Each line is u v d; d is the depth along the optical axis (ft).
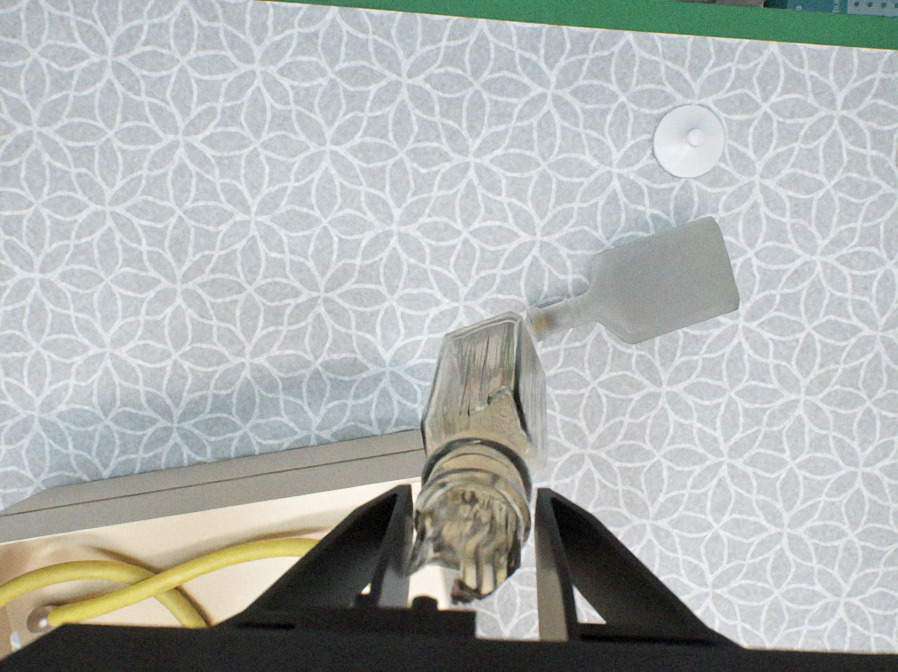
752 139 1.558
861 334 1.609
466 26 1.529
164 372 1.615
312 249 1.584
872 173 1.567
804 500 1.653
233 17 1.526
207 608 1.436
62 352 1.610
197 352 1.610
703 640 0.318
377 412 1.627
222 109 1.549
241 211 1.574
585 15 1.538
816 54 1.538
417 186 1.568
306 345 1.609
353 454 1.457
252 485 1.327
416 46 1.534
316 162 1.562
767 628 1.690
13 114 1.549
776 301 1.600
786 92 1.547
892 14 3.795
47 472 1.642
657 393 1.623
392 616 0.234
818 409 1.629
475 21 1.528
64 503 1.437
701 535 1.663
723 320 1.604
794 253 1.587
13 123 1.551
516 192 1.570
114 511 1.299
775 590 1.679
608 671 0.203
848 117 1.553
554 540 0.359
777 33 1.544
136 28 1.529
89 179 1.565
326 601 0.394
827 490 1.651
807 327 1.607
